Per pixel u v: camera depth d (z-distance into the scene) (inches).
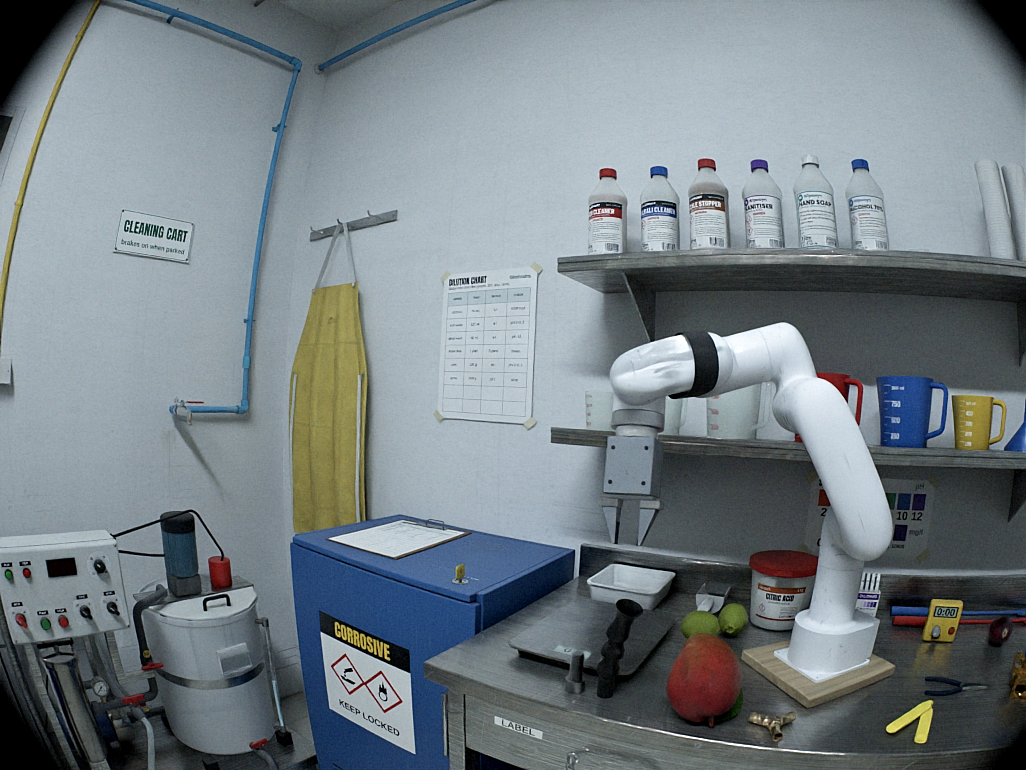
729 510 45.69
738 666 25.20
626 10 50.43
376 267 67.22
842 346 40.93
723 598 40.54
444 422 61.16
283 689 73.59
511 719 29.41
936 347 36.39
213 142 60.76
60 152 40.30
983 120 31.65
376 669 43.94
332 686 47.33
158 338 57.70
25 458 40.68
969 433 29.93
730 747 22.24
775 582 36.12
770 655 30.86
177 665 43.53
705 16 45.89
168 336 59.03
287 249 75.13
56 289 43.73
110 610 32.94
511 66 57.91
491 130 59.01
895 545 37.59
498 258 58.05
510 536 56.71
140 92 48.37
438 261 62.14
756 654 31.28
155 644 43.84
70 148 41.47
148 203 53.74
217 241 64.25
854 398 40.35
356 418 66.57
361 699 45.19
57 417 44.97
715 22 45.40
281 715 52.41
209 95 58.24
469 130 60.61
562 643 33.87
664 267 39.53
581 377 53.10
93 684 32.97
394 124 67.08
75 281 46.04
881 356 39.11
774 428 43.93
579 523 52.88
